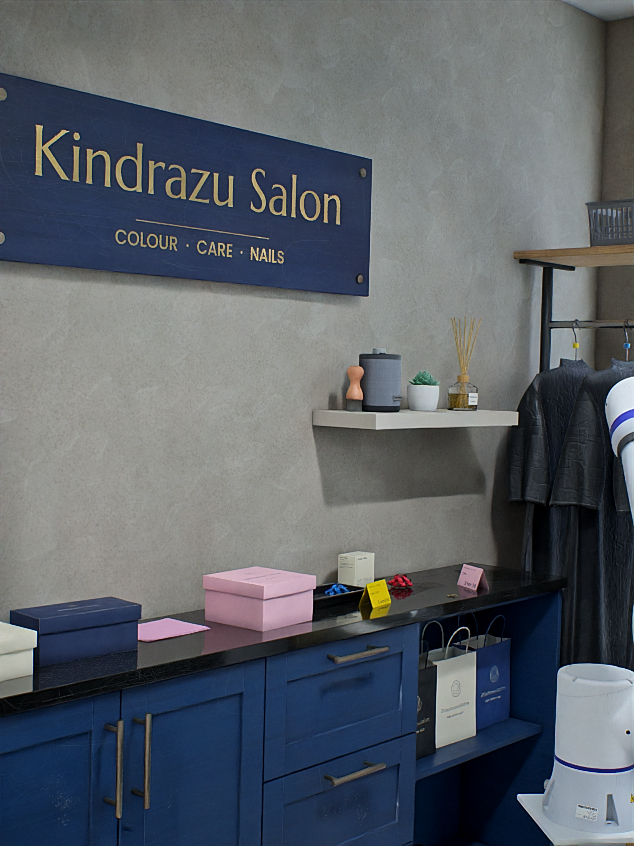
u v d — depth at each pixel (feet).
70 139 7.515
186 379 8.485
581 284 12.481
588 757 7.500
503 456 11.545
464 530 11.118
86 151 7.610
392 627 8.631
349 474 9.857
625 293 12.522
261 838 7.785
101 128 7.688
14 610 7.068
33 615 6.941
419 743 9.499
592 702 7.480
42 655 6.881
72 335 7.740
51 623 6.898
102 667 6.895
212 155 8.409
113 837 6.858
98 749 6.747
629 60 12.453
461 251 10.873
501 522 11.574
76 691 6.565
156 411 8.294
